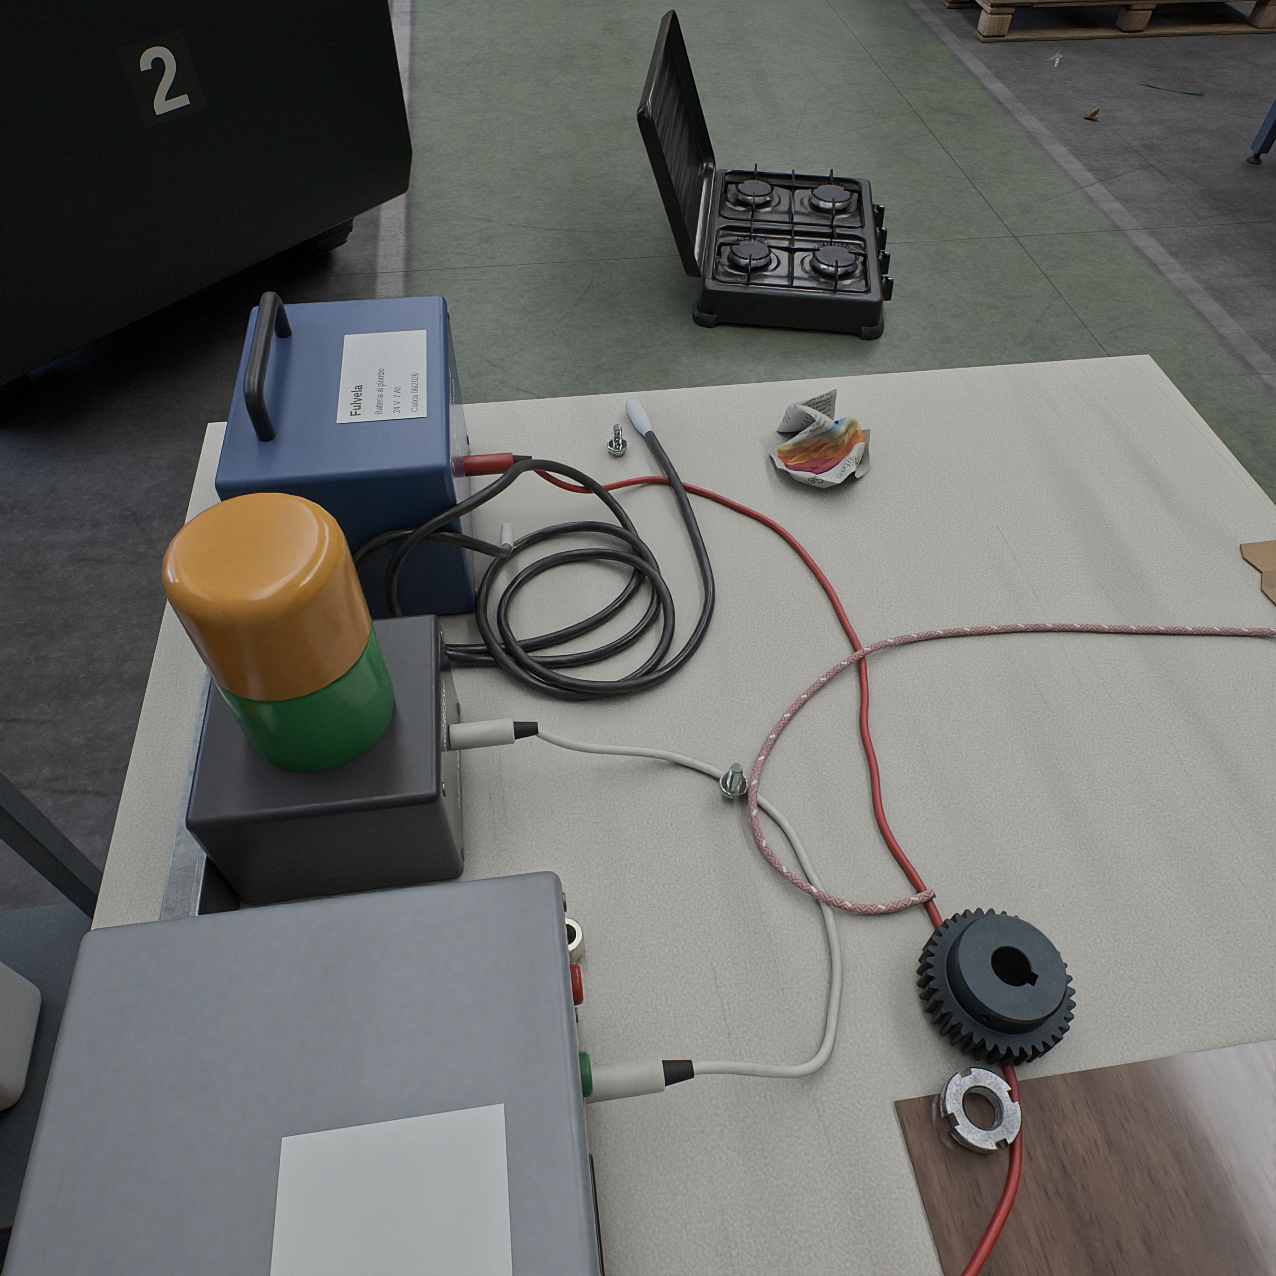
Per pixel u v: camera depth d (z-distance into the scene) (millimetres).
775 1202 314
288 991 239
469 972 243
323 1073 227
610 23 3471
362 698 325
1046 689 454
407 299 481
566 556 497
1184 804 415
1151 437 580
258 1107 221
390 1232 206
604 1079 296
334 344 454
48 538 1722
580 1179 214
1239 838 405
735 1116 331
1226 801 416
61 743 1442
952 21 3559
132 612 1613
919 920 378
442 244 2425
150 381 2029
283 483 394
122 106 1511
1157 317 2273
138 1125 219
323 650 295
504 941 248
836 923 377
